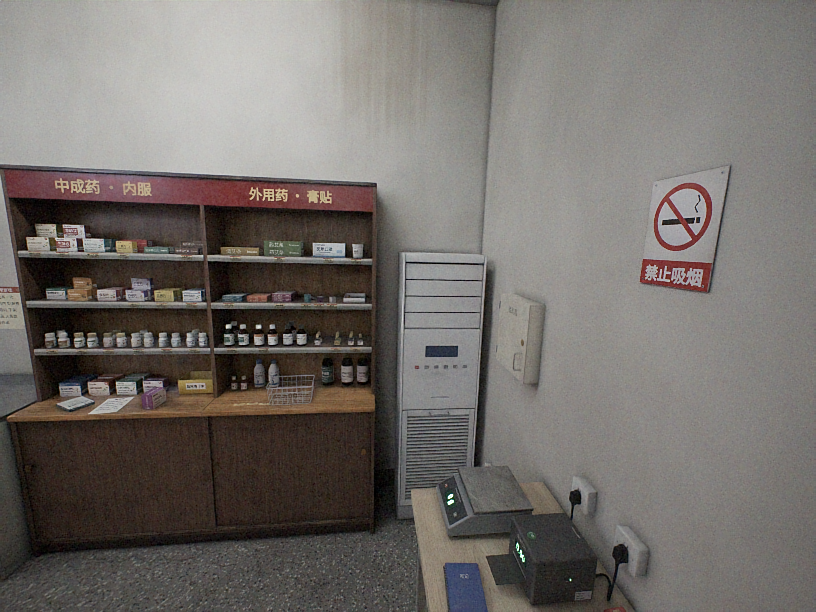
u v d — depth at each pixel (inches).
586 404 47.46
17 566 73.77
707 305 30.49
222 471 78.95
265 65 80.11
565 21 53.48
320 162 85.05
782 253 24.95
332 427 80.19
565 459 52.45
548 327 57.82
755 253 26.71
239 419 77.32
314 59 81.06
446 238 91.84
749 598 26.92
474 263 84.82
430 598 39.01
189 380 82.39
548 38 58.64
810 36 23.46
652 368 36.38
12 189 69.39
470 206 91.12
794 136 24.30
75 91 76.73
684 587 32.48
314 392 85.83
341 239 88.24
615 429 41.80
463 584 40.25
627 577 39.65
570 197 51.72
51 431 72.61
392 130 85.69
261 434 78.51
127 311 85.30
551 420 56.60
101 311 84.62
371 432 80.65
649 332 36.82
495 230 83.06
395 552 80.35
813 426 23.12
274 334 81.47
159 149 80.56
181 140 80.76
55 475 74.27
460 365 84.36
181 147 81.01
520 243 69.01
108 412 73.21
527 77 66.51
